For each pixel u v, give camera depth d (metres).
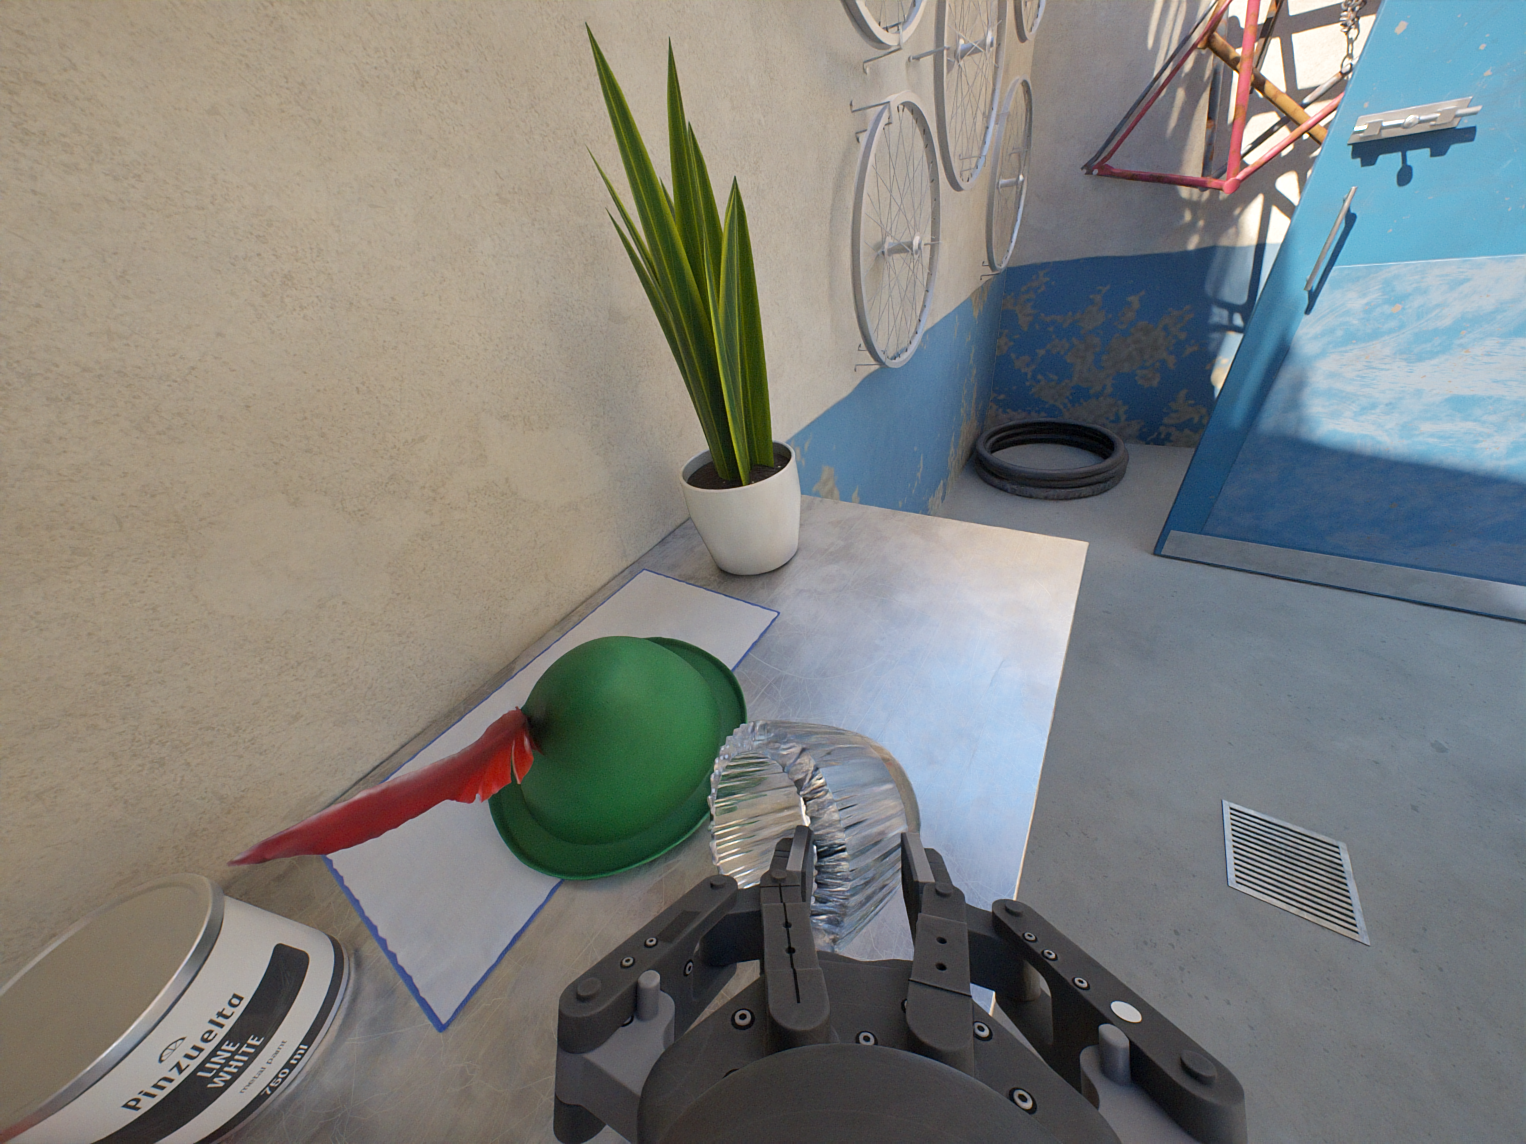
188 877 0.280
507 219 0.464
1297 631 1.410
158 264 0.304
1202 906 0.946
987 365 2.408
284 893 0.380
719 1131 0.057
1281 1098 0.747
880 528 0.660
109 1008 0.233
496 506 0.517
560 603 0.612
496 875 0.365
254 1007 0.271
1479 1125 0.701
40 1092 0.211
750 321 0.499
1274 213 1.758
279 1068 0.281
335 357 0.383
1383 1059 0.762
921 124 1.036
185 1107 0.249
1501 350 1.076
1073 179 1.982
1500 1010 0.784
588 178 0.520
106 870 0.343
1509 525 1.222
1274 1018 0.814
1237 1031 0.809
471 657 0.531
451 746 0.471
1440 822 0.995
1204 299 1.986
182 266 0.312
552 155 0.485
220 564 0.356
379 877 0.378
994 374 2.577
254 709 0.390
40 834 0.315
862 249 0.918
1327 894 0.930
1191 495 1.574
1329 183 1.075
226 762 0.383
